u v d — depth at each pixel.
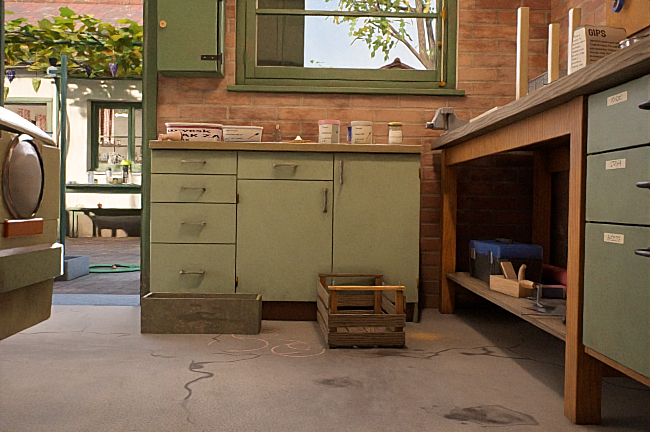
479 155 2.569
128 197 9.263
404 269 2.911
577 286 1.602
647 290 1.283
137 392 1.819
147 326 2.621
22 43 7.037
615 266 1.417
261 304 2.786
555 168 3.090
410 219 2.907
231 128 2.936
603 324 1.470
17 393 1.792
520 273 2.397
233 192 2.884
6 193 1.149
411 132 3.339
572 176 1.642
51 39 6.882
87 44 7.048
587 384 1.605
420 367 2.146
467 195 3.353
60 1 11.059
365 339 2.400
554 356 2.332
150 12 3.278
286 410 1.682
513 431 1.552
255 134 2.954
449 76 3.372
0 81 3.515
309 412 1.669
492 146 2.390
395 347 2.423
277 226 2.892
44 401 1.725
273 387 1.888
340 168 2.869
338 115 3.327
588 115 1.565
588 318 1.548
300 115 3.322
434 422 1.607
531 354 2.358
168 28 3.125
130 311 3.132
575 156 1.626
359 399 1.786
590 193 1.547
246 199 2.886
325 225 2.898
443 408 1.719
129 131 9.468
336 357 2.266
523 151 3.304
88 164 9.332
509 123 2.182
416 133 3.340
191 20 3.127
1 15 3.509
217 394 1.812
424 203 3.348
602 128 1.490
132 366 2.101
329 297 2.387
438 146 3.105
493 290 2.572
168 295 2.776
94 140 9.431
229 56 3.307
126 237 9.194
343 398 1.793
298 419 1.614
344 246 2.902
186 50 3.129
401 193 2.903
